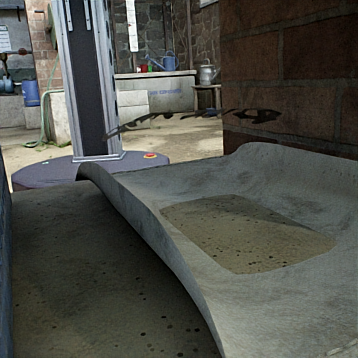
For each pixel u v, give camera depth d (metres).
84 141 1.288
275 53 0.580
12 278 0.327
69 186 0.610
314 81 0.515
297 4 0.520
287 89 0.568
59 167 1.246
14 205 0.529
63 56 1.209
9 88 5.115
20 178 1.128
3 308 0.220
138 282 0.308
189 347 0.230
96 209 0.491
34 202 0.538
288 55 0.554
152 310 0.269
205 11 5.308
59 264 0.347
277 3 0.557
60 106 3.188
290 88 0.562
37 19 3.367
